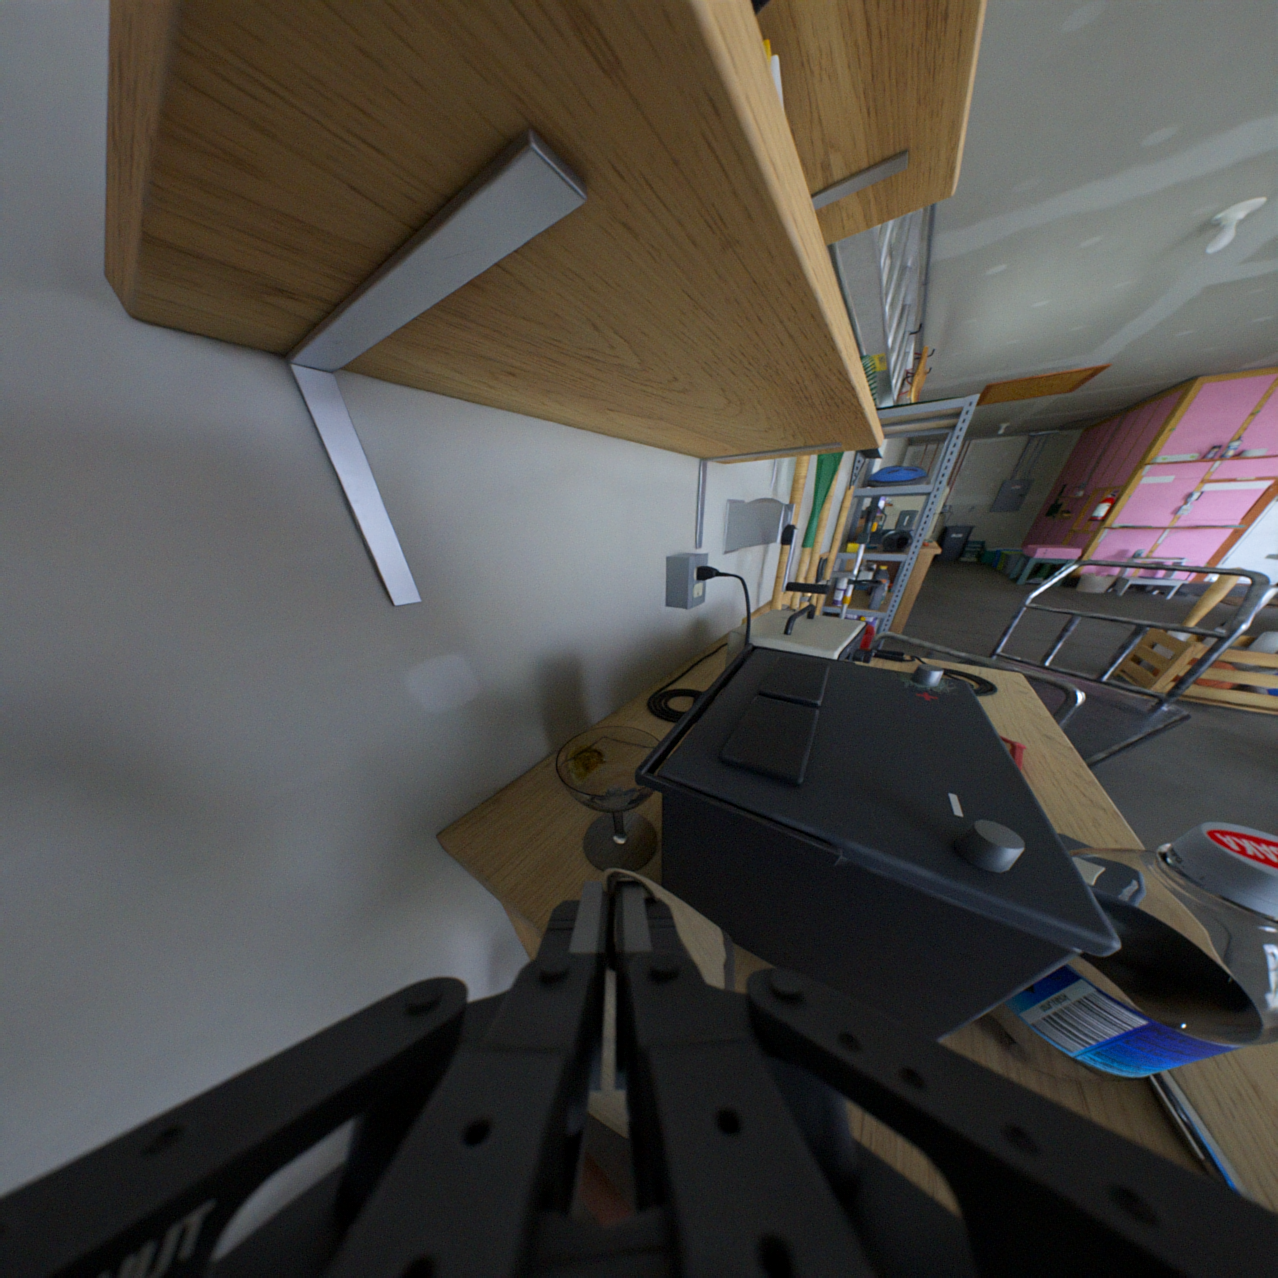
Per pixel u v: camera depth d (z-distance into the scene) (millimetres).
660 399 270
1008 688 600
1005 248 1588
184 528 176
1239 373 3174
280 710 227
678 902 114
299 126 79
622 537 460
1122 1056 158
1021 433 5527
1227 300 2048
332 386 200
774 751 203
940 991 169
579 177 92
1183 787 1260
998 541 6497
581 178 92
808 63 265
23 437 139
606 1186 299
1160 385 3506
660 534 532
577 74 71
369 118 77
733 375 227
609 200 99
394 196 96
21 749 157
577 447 360
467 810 377
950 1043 204
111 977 199
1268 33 879
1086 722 1260
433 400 247
